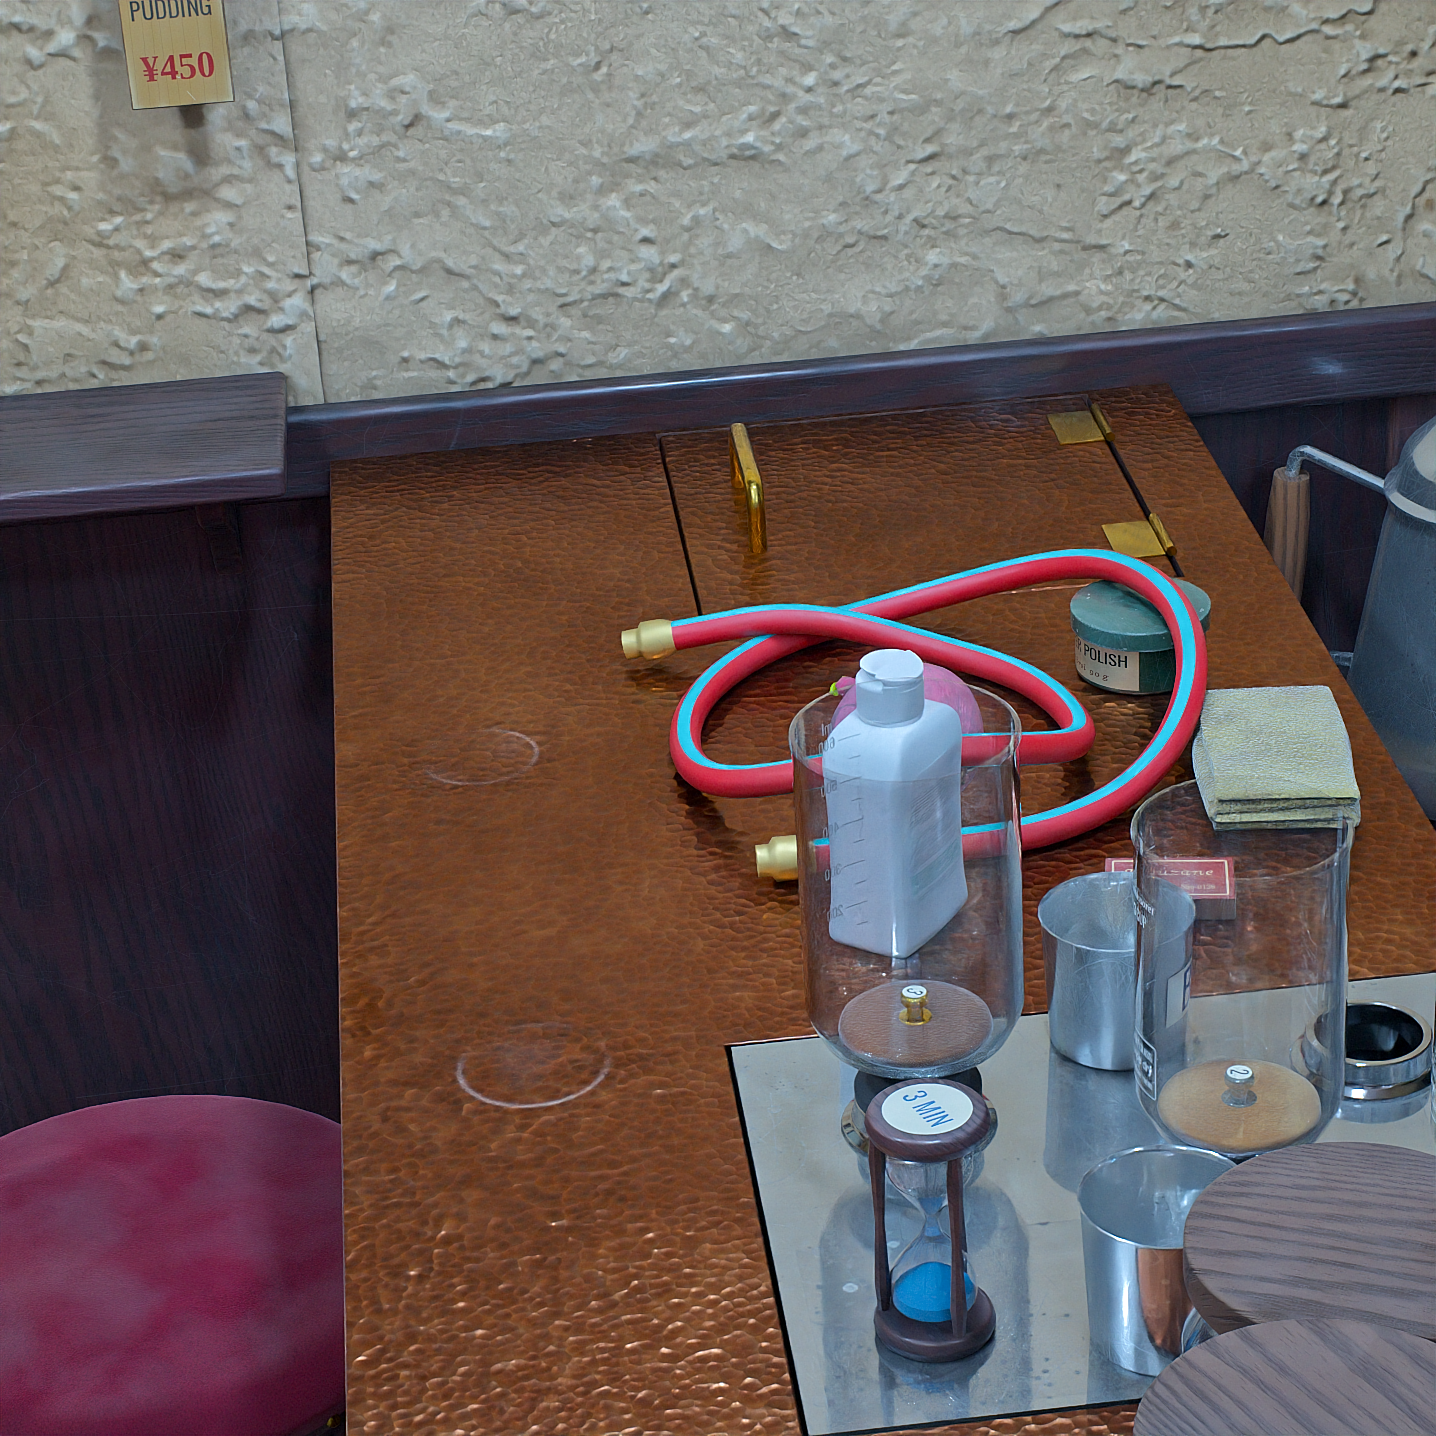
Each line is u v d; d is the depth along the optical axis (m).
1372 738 1.675
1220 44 2.020
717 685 1.737
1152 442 2.006
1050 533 1.904
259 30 1.952
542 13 1.970
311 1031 2.236
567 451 2.043
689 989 1.508
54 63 1.949
